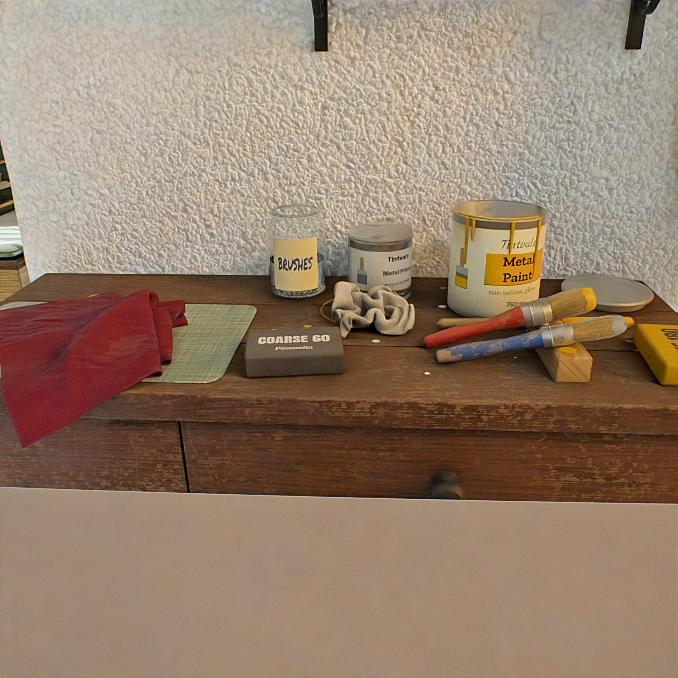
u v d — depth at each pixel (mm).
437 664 284
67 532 367
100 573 337
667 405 556
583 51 764
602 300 751
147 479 649
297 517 377
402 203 855
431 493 592
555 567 337
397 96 801
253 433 614
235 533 365
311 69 797
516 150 817
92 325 653
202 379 608
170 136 843
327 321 741
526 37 763
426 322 734
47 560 346
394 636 299
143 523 374
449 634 299
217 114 827
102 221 899
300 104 815
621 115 790
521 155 819
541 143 810
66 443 638
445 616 309
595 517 373
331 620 308
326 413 582
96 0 781
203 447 625
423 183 842
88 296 829
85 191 883
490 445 599
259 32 784
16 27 800
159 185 872
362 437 606
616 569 335
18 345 652
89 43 802
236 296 822
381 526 369
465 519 374
